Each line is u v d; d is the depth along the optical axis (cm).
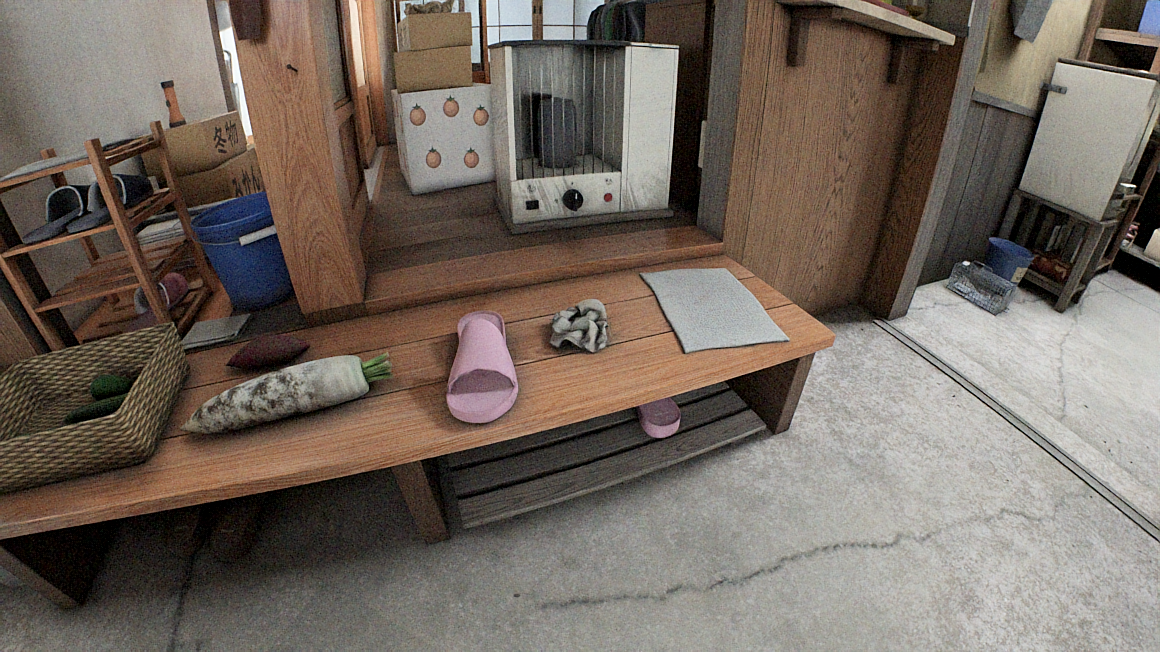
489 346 64.2
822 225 118.5
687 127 118.8
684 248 104.2
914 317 137.8
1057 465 80.3
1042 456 83.2
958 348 122.4
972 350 121.5
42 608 45.8
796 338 79.3
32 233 51.9
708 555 70.7
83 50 77.9
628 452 86.2
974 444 88.5
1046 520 68.7
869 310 140.8
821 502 78.8
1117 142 110.7
